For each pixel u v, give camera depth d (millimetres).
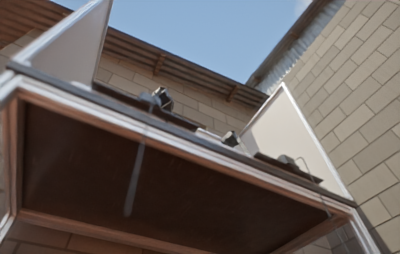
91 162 825
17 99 609
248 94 3148
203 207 1020
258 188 933
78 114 642
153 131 713
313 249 1978
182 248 1253
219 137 2221
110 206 1009
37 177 876
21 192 929
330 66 2833
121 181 896
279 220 1098
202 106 2690
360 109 2282
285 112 1717
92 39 1373
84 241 1179
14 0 1987
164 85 2589
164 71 2697
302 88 3171
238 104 3215
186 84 2857
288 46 3993
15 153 735
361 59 2461
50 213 1041
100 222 1096
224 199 981
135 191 939
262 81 4427
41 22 2132
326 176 1226
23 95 598
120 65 2423
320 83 2892
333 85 2692
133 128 677
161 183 906
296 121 1577
